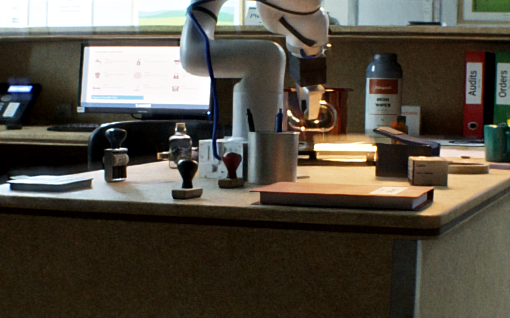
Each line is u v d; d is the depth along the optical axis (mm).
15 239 1742
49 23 8025
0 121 4064
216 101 2058
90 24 7934
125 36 3795
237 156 1880
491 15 8128
